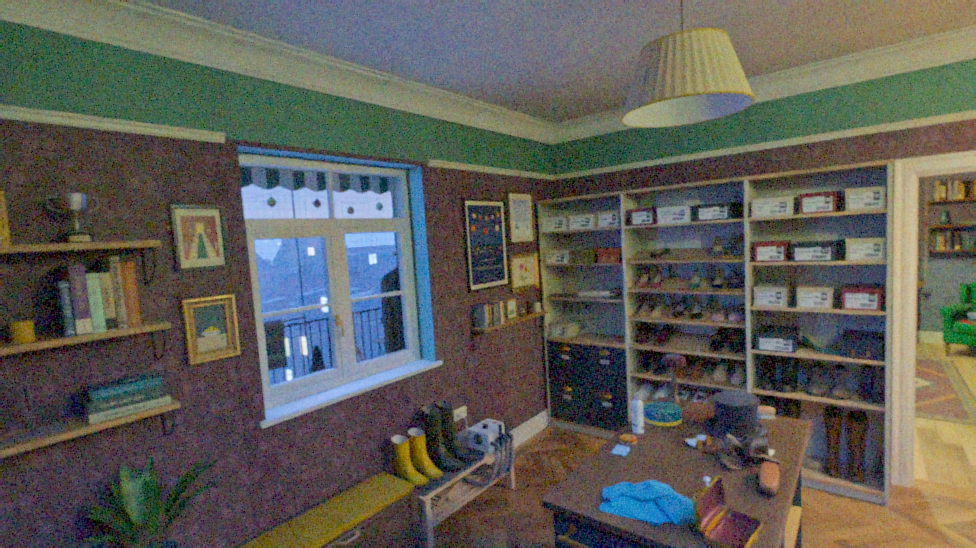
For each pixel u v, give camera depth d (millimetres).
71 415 1785
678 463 1818
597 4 2097
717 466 1777
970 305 5912
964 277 6170
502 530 2898
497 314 3651
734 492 1598
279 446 2421
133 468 1937
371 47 2403
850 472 3065
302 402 2597
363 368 3021
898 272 3002
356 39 2300
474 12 2100
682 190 3763
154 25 1940
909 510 2847
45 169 1725
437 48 2467
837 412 3259
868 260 2839
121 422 1738
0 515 1639
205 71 2144
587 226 3964
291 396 2633
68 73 1775
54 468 1748
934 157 2839
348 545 2312
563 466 3648
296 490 2494
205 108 2144
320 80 2566
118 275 1742
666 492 1570
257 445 2333
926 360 5672
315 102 2573
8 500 1654
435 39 2355
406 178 3289
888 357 2808
